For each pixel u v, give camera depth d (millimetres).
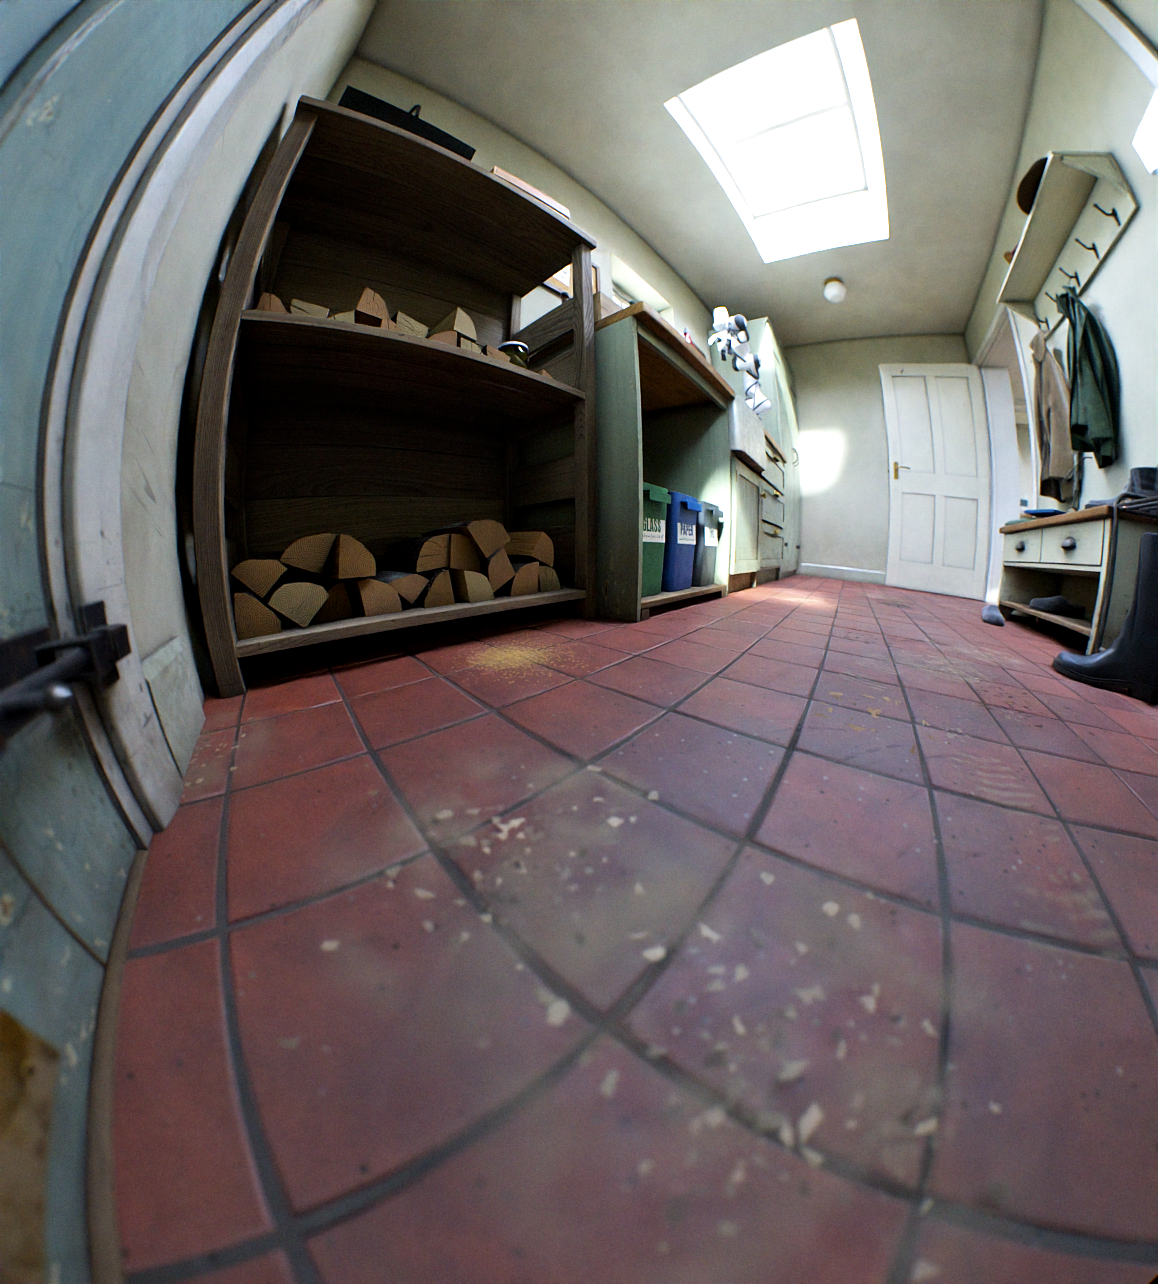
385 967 111
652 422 1476
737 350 1725
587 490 867
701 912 150
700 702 432
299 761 276
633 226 1346
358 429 757
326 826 203
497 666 579
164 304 138
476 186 454
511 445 1082
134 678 151
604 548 936
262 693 414
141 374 144
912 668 473
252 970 82
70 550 88
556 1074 69
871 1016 59
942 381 1415
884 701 372
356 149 267
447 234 614
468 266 772
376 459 812
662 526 1000
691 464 1384
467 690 478
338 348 446
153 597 229
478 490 1056
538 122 630
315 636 478
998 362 970
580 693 471
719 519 1343
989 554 1476
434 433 913
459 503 1018
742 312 2084
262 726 325
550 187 929
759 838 198
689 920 146
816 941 110
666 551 1089
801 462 2680
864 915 114
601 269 1264
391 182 389
